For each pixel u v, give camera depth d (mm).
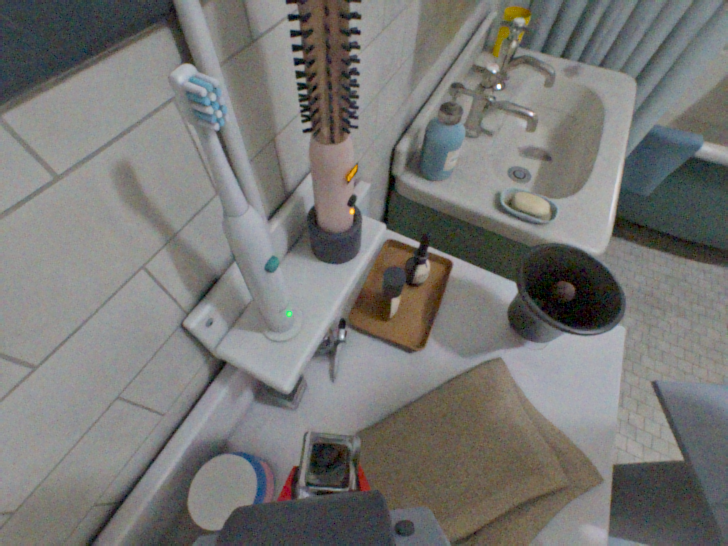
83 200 179
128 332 242
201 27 183
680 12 911
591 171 736
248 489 327
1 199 150
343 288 364
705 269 1649
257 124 276
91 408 241
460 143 625
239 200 192
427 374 481
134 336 249
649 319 1502
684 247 1715
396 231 837
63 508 258
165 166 214
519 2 1062
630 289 1578
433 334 512
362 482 194
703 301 1558
